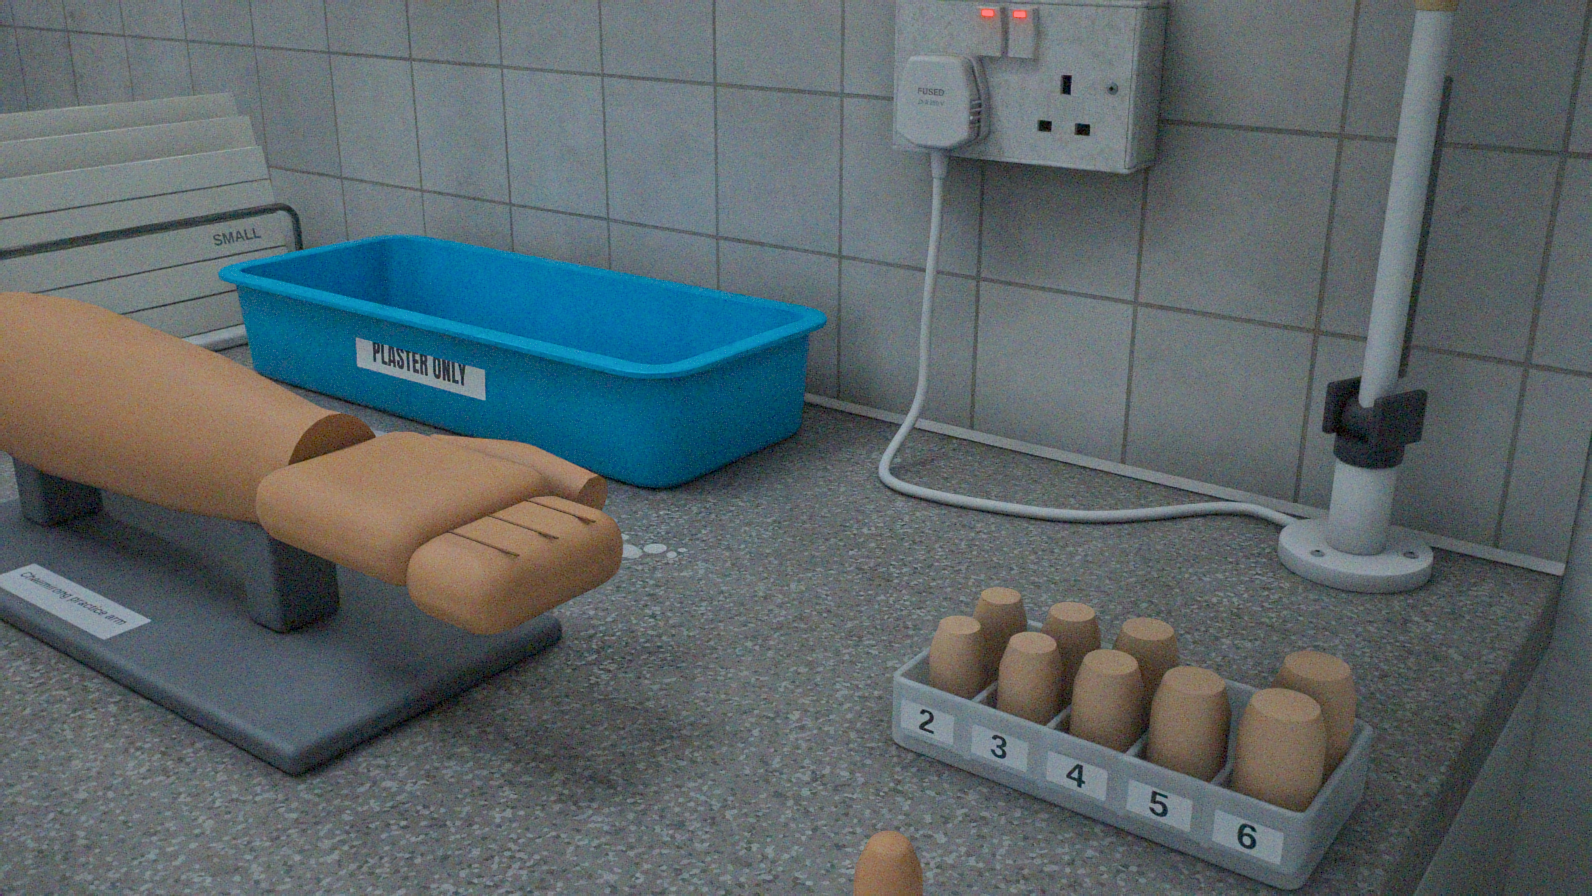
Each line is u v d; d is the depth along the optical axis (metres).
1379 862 0.494
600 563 0.538
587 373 0.810
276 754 0.541
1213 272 0.778
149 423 0.617
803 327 0.860
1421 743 0.566
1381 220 0.720
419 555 0.516
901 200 0.883
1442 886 0.592
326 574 0.635
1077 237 0.820
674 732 0.572
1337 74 0.714
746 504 0.797
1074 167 0.772
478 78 1.074
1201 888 0.480
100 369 0.640
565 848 0.500
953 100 0.780
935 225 0.816
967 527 0.767
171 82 1.312
